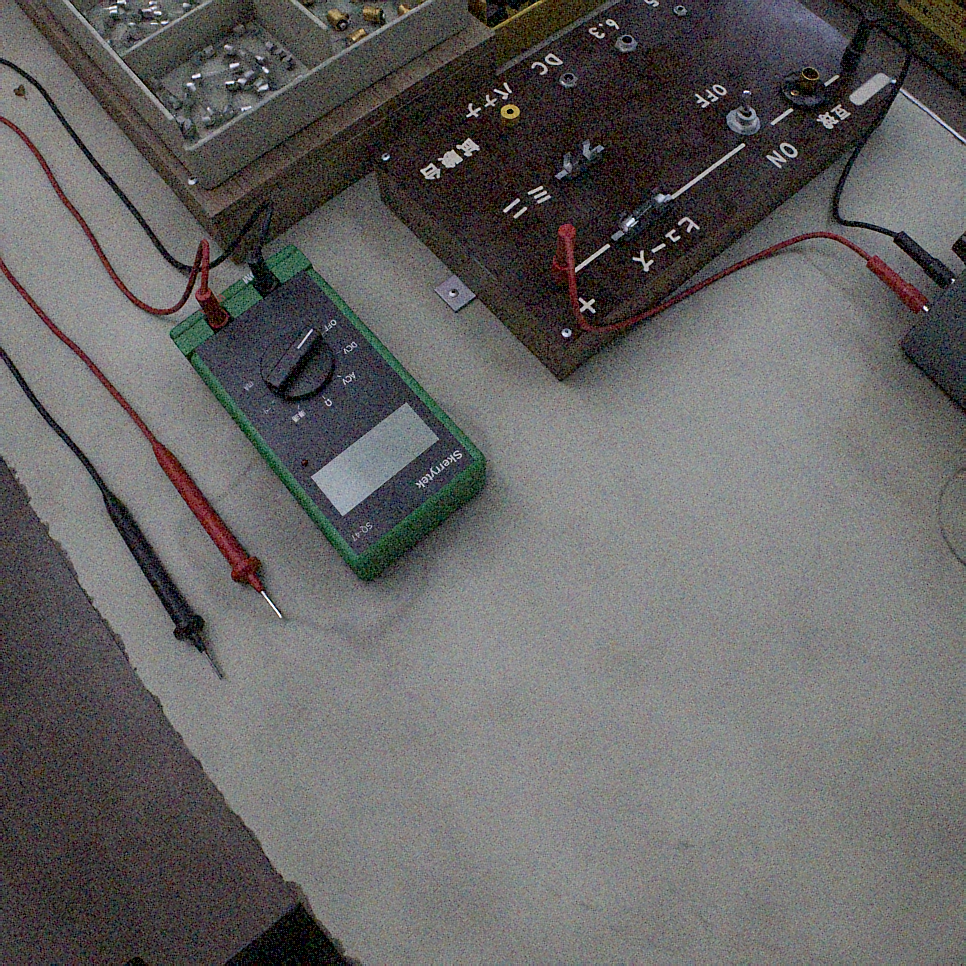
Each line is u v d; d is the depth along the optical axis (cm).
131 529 42.6
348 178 50.2
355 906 37.2
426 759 39.5
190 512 43.9
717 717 40.0
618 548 43.0
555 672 40.9
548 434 45.2
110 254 49.6
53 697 115.6
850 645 41.1
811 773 39.0
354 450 40.6
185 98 46.2
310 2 49.2
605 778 39.1
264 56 47.3
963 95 153.6
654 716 40.1
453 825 38.5
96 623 119.4
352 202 50.6
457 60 48.5
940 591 41.9
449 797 38.9
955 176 51.2
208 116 45.2
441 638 41.5
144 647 41.4
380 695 40.6
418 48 47.6
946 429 45.1
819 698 40.2
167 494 44.2
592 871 37.6
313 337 41.4
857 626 41.4
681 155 46.4
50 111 54.0
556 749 39.6
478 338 47.2
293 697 40.6
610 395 45.9
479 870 37.7
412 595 42.3
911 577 42.2
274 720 40.2
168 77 47.8
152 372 46.8
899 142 52.2
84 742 113.4
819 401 45.7
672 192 45.5
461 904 37.2
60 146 52.9
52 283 49.0
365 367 42.2
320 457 40.6
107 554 43.1
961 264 48.9
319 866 37.8
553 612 41.9
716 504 43.7
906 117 53.0
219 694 40.6
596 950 36.4
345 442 40.8
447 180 45.9
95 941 103.9
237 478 44.5
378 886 37.5
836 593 42.0
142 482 44.5
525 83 48.4
